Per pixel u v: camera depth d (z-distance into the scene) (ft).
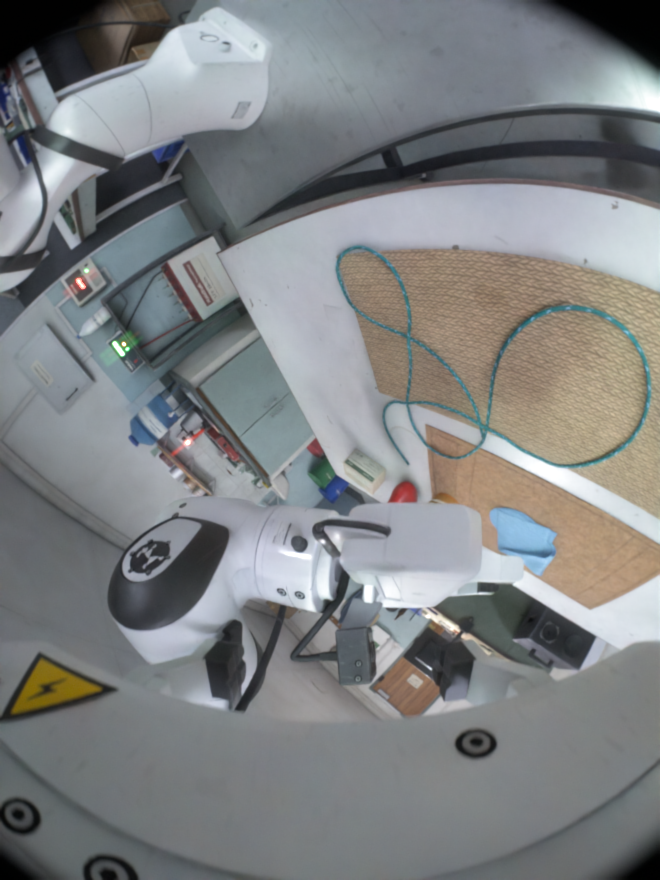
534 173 1.202
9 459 4.022
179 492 7.960
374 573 0.478
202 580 0.535
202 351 6.276
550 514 1.060
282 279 1.253
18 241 0.363
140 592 0.457
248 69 0.311
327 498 12.343
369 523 0.442
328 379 1.733
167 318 5.746
